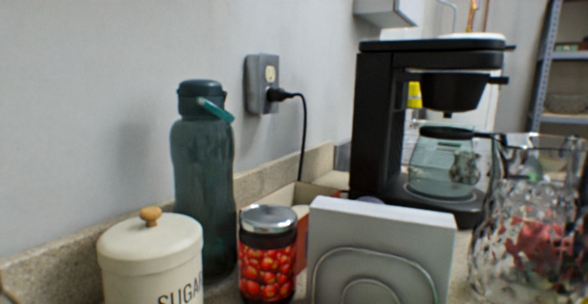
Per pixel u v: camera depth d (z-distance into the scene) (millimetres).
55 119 362
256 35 654
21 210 344
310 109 903
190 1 502
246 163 678
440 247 324
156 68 465
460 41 555
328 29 940
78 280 369
